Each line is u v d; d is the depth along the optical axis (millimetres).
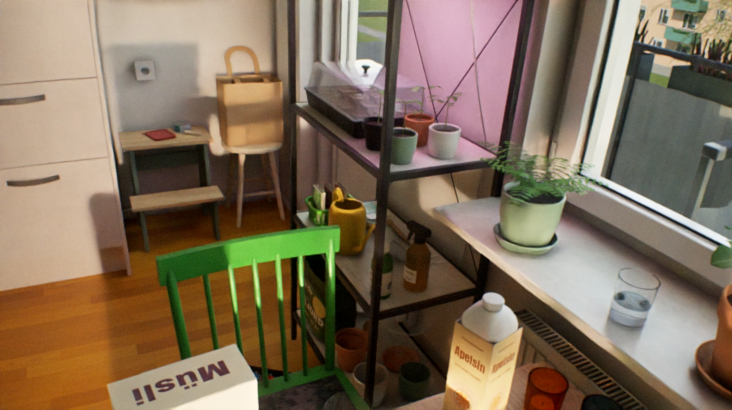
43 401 1834
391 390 1794
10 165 2136
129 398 607
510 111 1366
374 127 1387
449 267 1693
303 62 2743
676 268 1159
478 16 1473
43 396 1854
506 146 1409
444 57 1637
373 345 1492
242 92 2773
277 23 2949
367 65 1615
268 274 2618
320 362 1917
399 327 2087
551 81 1345
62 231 2333
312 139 2937
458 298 1571
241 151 2849
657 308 1044
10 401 1817
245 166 3232
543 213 1150
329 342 1396
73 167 2249
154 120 2904
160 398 610
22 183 2157
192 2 2753
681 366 895
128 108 2823
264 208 3248
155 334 2192
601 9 1205
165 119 2926
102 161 2291
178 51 2818
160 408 597
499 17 1401
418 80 1783
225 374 650
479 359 824
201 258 1211
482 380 831
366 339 1873
